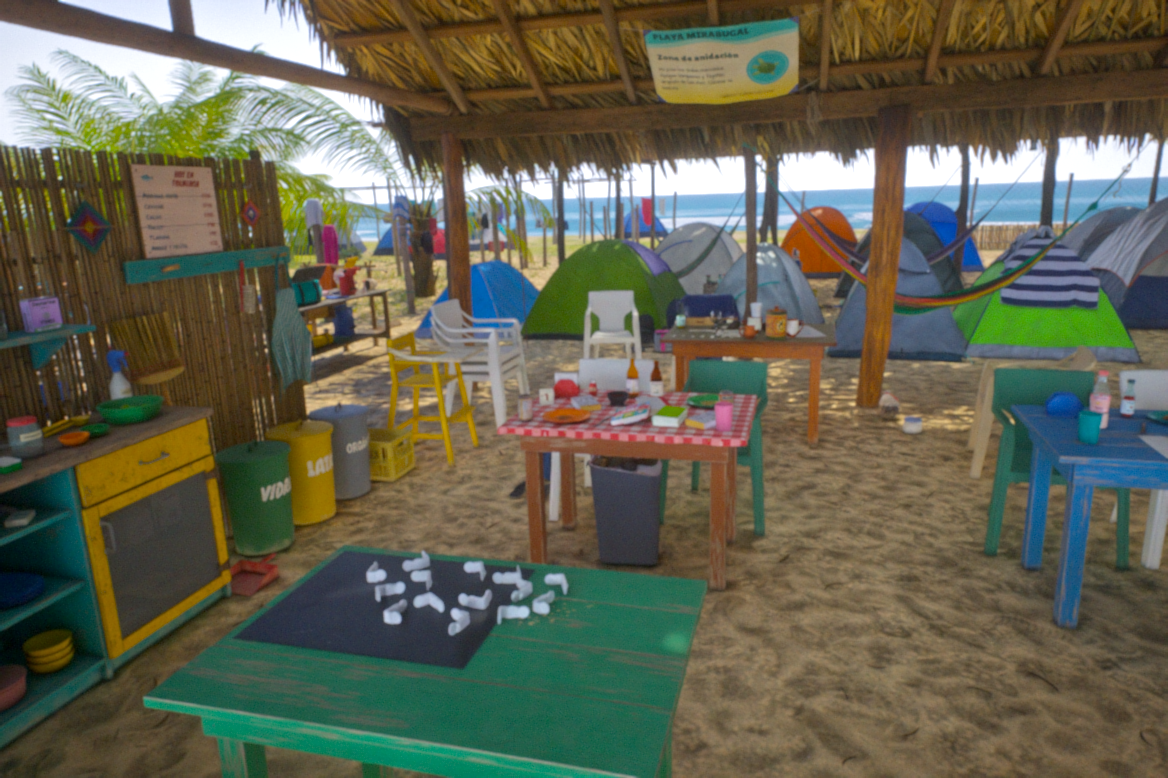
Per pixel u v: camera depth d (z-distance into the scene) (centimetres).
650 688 163.2
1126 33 529.8
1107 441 309.2
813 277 1577.5
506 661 174.3
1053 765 244.3
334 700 162.8
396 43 616.3
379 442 497.4
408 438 524.6
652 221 1887.1
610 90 631.7
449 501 469.1
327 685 167.9
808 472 498.9
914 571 366.5
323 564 224.0
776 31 533.9
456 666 172.7
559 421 352.4
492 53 617.8
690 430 339.2
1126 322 940.0
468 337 647.8
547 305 995.4
